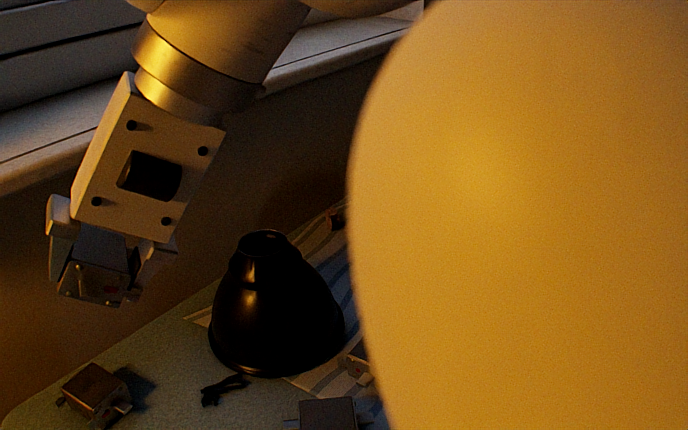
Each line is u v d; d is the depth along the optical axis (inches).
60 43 23.43
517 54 2.20
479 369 2.19
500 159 2.11
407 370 2.58
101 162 10.71
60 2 22.79
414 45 2.69
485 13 2.42
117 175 11.05
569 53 2.11
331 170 35.53
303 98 31.61
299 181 32.85
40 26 22.10
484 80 2.23
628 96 1.98
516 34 2.25
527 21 2.26
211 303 23.25
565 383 1.98
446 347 2.30
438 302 2.30
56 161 17.56
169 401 17.66
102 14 25.03
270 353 19.24
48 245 18.86
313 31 37.48
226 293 19.84
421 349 2.44
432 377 2.42
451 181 2.24
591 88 2.03
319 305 20.73
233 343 19.33
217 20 10.15
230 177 27.69
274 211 31.34
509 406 2.13
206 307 22.96
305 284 20.56
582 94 2.03
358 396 19.00
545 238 2.00
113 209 11.32
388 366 2.78
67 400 16.08
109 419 16.11
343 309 23.69
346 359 19.69
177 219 12.41
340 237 29.16
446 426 2.42
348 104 35.66
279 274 19.72
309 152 33.14
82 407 15.64
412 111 2.46
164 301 24.94
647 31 2.09
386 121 2.62
